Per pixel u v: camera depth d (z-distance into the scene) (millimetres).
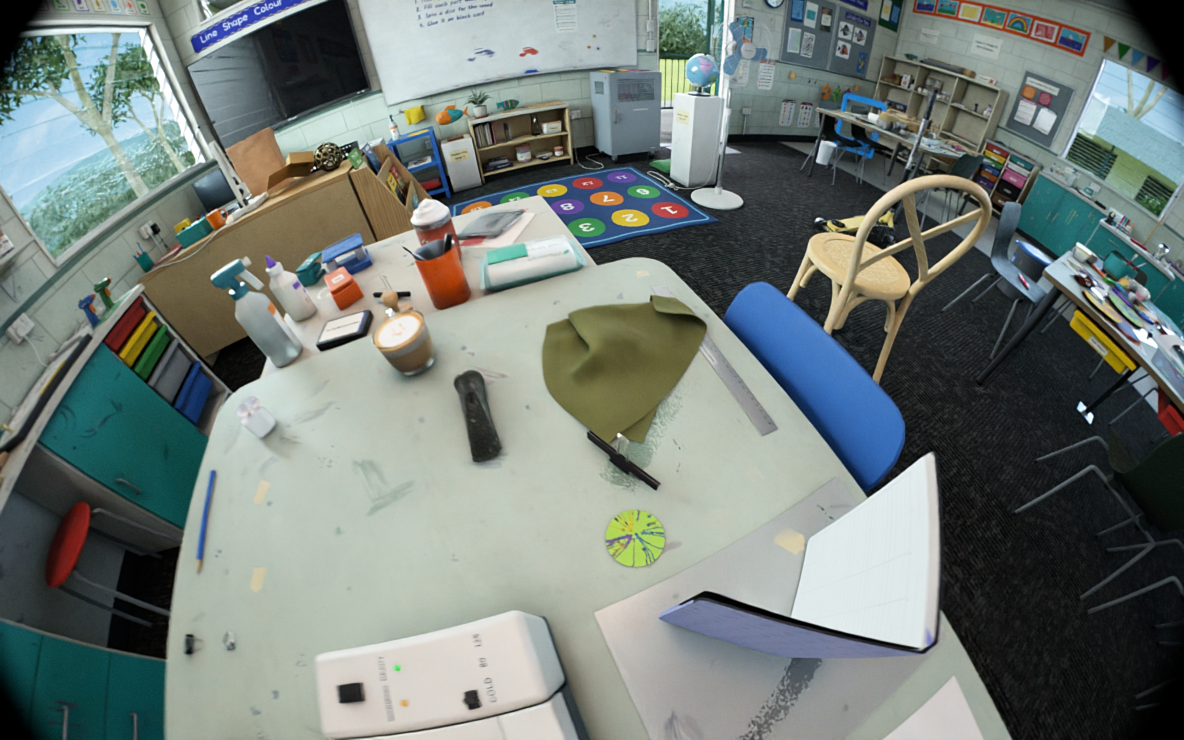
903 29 2668
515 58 2412
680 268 1803
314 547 326
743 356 470
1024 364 1197
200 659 219
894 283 923
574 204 2431
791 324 434
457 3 1910
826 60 3016
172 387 1005
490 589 302
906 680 196
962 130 2721
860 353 1339
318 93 1966
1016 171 2125
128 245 1053
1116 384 736
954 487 894
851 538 220
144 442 786
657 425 410
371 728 148
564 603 291
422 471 389
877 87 3351
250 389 504
